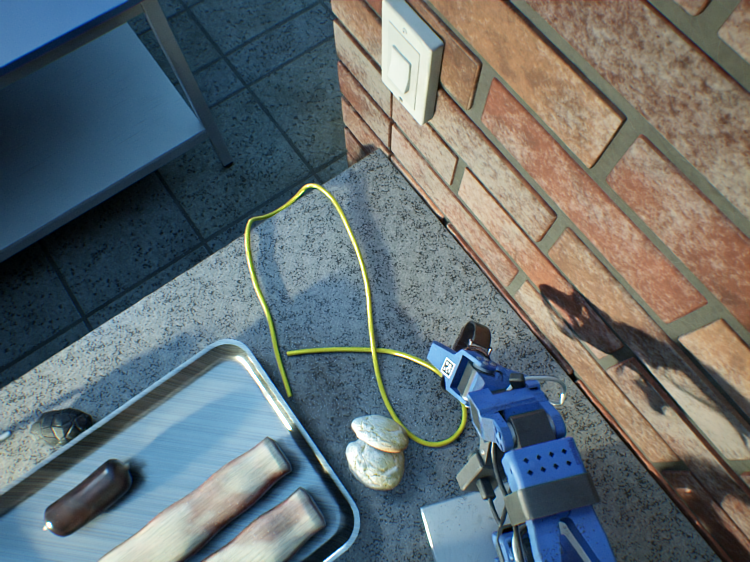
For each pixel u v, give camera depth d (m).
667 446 0.597
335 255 0.750
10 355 1.618
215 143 1.668
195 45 1.960
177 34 1.975
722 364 0.434
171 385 0.682
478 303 0.729
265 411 0.685
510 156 0.527
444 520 0.633
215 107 1.877
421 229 0.762
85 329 1.643
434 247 0.753
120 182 1.551
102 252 1.718
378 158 0.796
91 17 1.113
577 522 0.415
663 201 0.384
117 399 0.692
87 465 0.666
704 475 0.556
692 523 0.650
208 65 1.935
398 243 0.755
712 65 0.296
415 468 0.665
